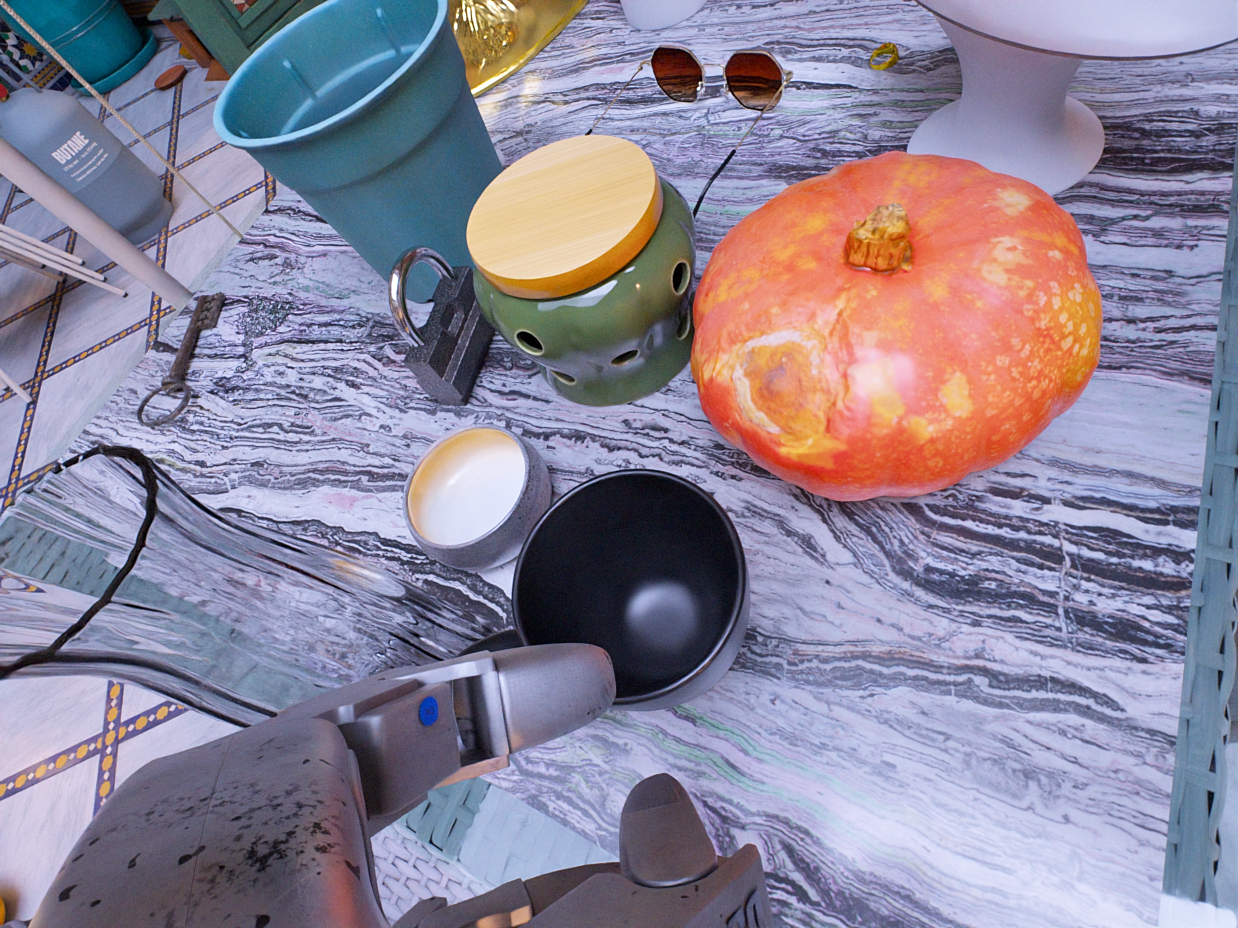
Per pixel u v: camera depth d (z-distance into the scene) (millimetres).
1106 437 304
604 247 307
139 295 2177
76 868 72
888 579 302
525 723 154
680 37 575
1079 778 247
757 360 278
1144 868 229
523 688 156
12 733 1412
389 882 600
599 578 313
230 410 509
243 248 624
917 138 425
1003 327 247
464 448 390
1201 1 267
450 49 385
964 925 236
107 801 89
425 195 412
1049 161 378
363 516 416
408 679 146
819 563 315
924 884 245
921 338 250
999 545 295
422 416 444
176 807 82
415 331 388
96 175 2126
